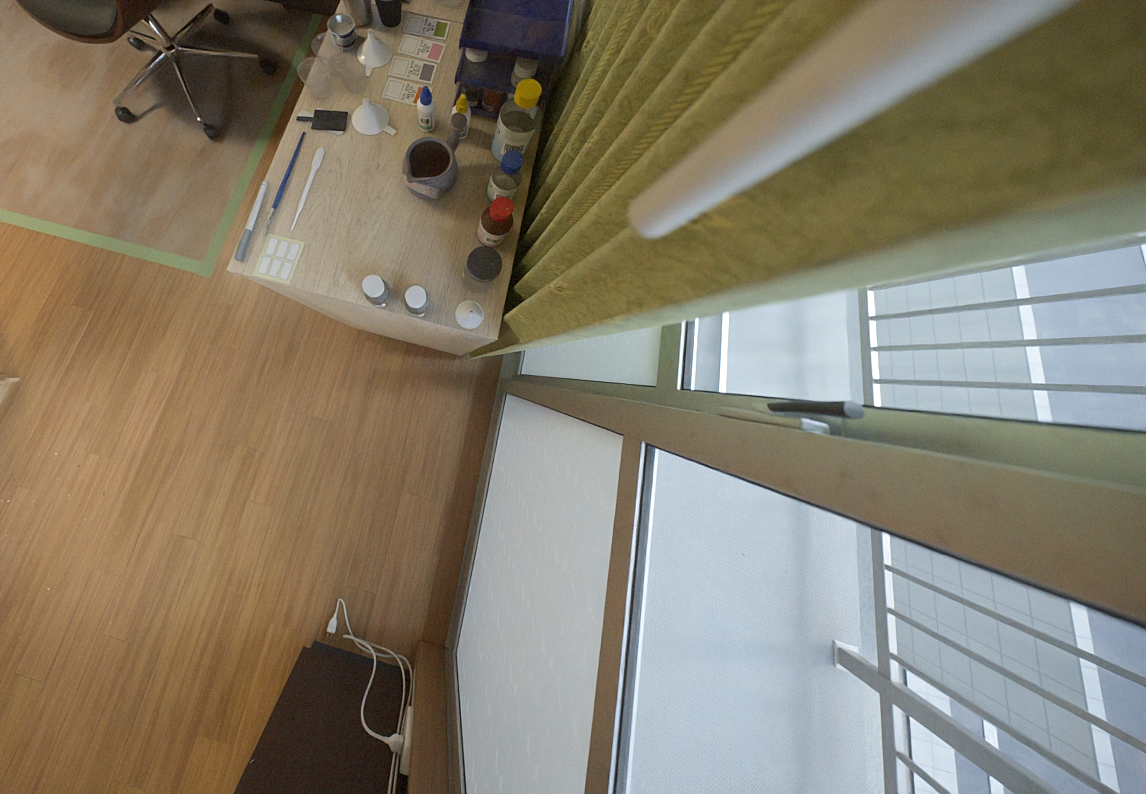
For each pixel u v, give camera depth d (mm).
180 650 1042
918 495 167
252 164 1453
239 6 1666
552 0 503
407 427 1204
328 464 1173
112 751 983
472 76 547
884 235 103
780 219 125
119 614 1062
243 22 1642
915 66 52
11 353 1252
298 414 1211
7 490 1143
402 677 994
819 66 61
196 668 1032
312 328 1286
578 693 401
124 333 1274
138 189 1419
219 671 1030
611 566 385
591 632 404
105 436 1187
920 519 164
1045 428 157
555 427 665
